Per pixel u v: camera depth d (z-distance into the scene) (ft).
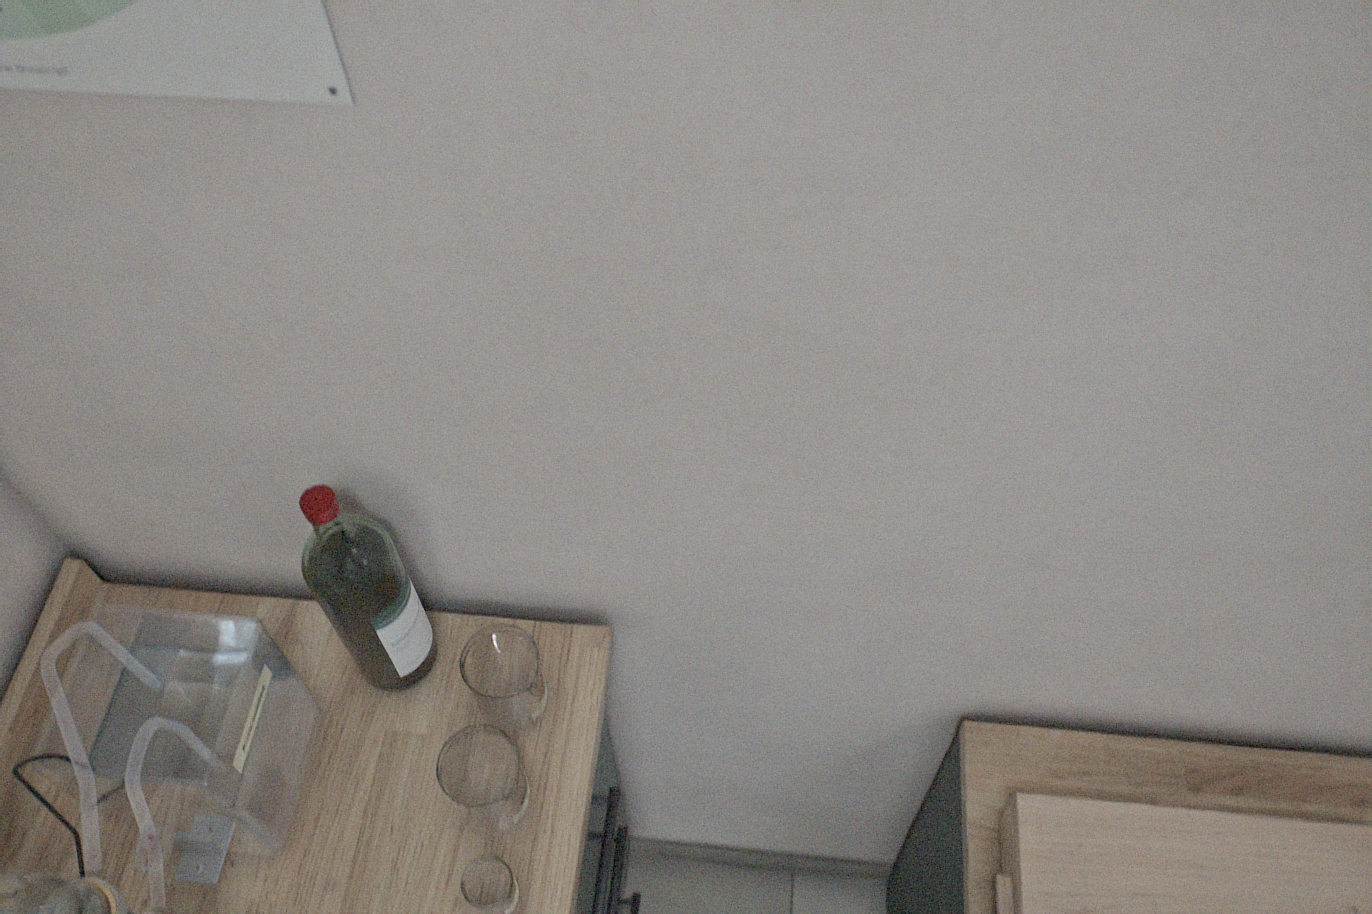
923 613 3.806
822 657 4.169
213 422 3.327
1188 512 3.154
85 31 2.218
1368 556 3.233
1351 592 3.401
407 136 2.355
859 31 2.039
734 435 3.093
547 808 3.656
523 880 3.537
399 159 2.410
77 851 3.502
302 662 3.959
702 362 2.852
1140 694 4.128
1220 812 3.888
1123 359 2.671
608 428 3.131
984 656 4.017
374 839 3.621
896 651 4.061
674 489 3.348
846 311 2.641
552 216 2.496
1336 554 3.243
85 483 3.711
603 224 2.499
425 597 4.125
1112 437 2.917
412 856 3.588
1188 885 3.762
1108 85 2.073
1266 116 2.090
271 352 3.017
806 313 2.662
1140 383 2.734
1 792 3.679
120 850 3.629
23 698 3.755
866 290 2.577
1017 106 2.131
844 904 6.291
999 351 2.696
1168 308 2.519
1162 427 2.862
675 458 3.215
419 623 3.689
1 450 3.596
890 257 2.485
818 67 2.110
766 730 4.811
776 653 4.184
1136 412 2.825
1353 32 1.936
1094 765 4.270
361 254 2.665
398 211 2.536
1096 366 2.702
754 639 4.109
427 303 2.783
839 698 4.455
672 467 3.254
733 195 2.389
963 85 2.107
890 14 2.004
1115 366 2.694
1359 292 2.417
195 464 3.535
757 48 2.091
